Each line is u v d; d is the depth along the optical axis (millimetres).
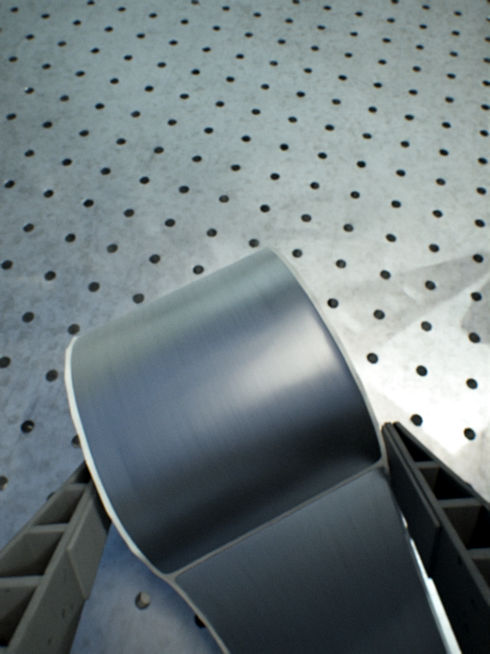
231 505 92
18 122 268
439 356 214
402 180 260
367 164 264
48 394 199
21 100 276
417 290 229
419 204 253
